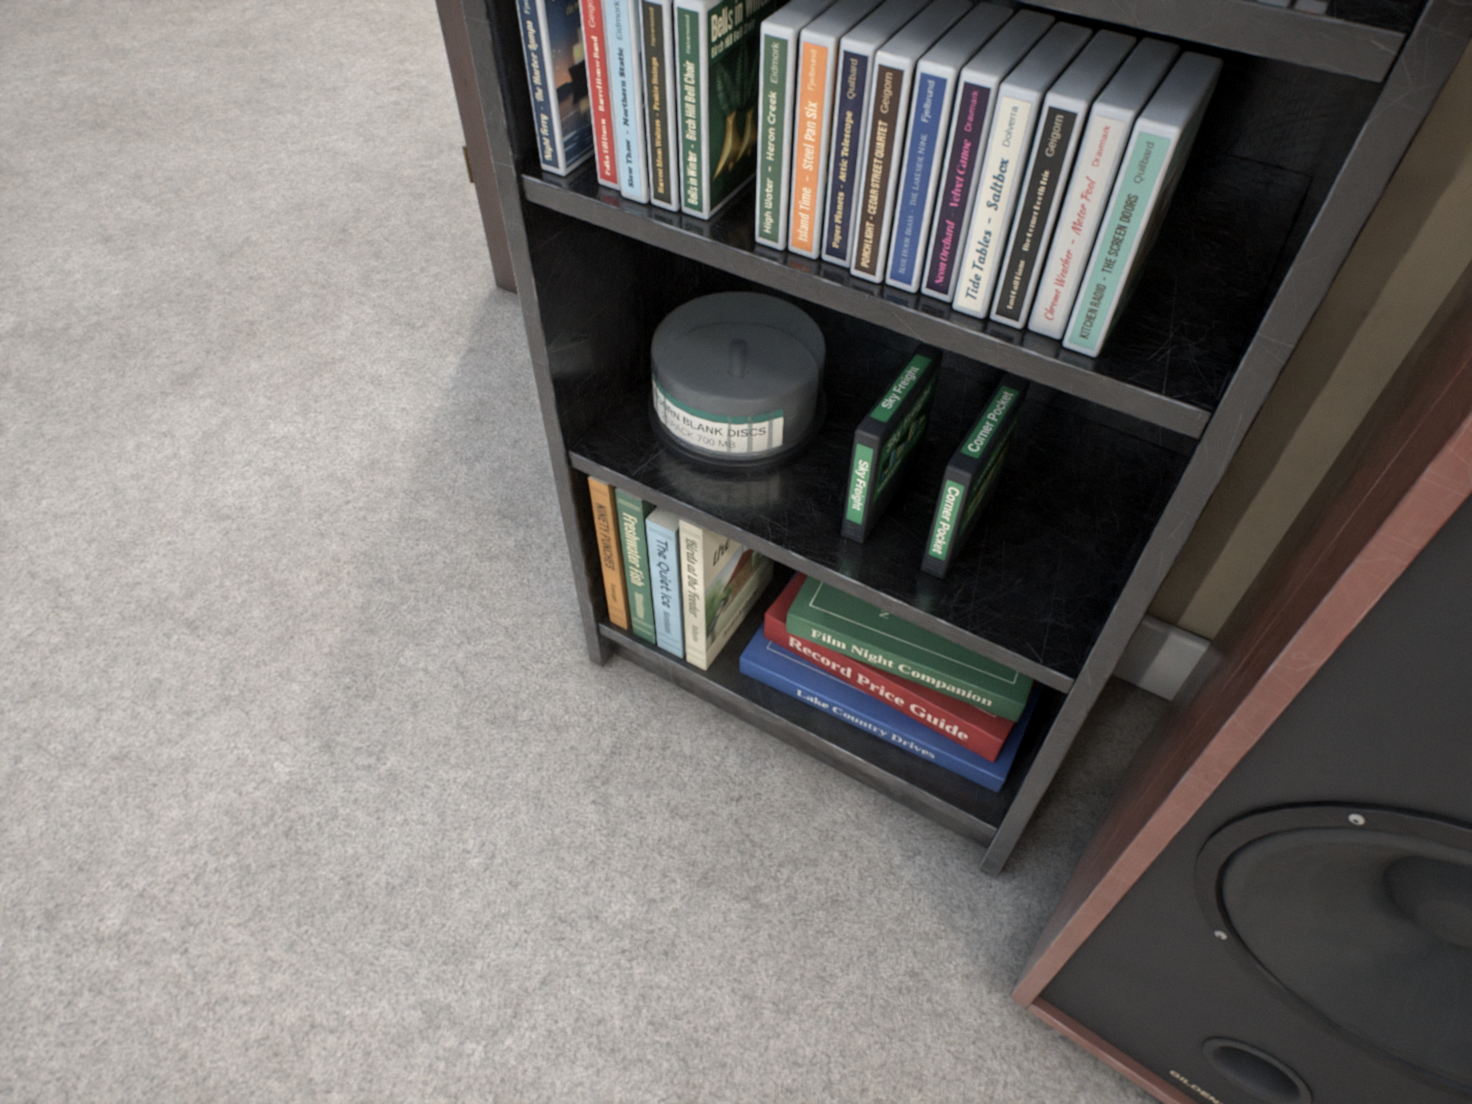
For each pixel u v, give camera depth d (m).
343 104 1.664
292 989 0.762
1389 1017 0.497
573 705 0.923
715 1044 0.738
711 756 0.890
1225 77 0.548
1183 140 0.390
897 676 0.796
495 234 1.266
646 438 0.736
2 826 0.845
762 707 0.842
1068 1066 0.729
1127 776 0.788
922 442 0.707
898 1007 0.755
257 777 0.875
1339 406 0.664
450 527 1.063
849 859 0.829
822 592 0.817
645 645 0.882
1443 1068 0.485
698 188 0.514
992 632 0.625
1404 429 0.378
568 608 0.995
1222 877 0.496
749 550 0.835
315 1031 0.743
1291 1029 0.548
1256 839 0.461
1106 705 0.925
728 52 0.476
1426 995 0.486
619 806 0.859
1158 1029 0.642
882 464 0.624
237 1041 0.738
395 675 0.944
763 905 0.804
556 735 0.903
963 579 0.652
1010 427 0.629
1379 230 0.580
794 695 0.844
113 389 1.203
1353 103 0.482
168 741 0.898
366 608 0.994
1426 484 0.298
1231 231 0.522
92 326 1.281
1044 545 0.671
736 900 0.807
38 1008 0.752
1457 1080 0.483
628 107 0.497
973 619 0.631
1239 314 0.477
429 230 1.425
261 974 0.769
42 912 0.799
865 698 0.822
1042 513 0.690
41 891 0.810
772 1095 0.716
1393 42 0.311
